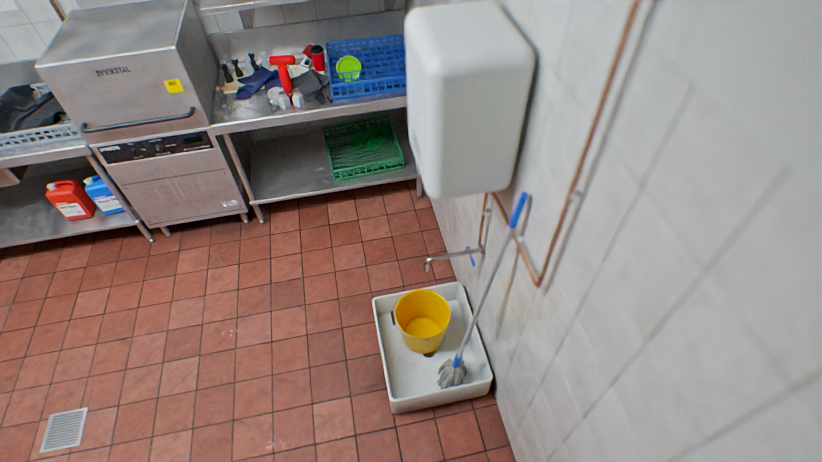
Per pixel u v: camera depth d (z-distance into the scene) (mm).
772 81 565
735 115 629
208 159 2678
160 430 2317
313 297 2806
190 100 2378
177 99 2358
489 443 2232
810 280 561
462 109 1235
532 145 1343
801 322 583
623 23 833
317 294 2819
